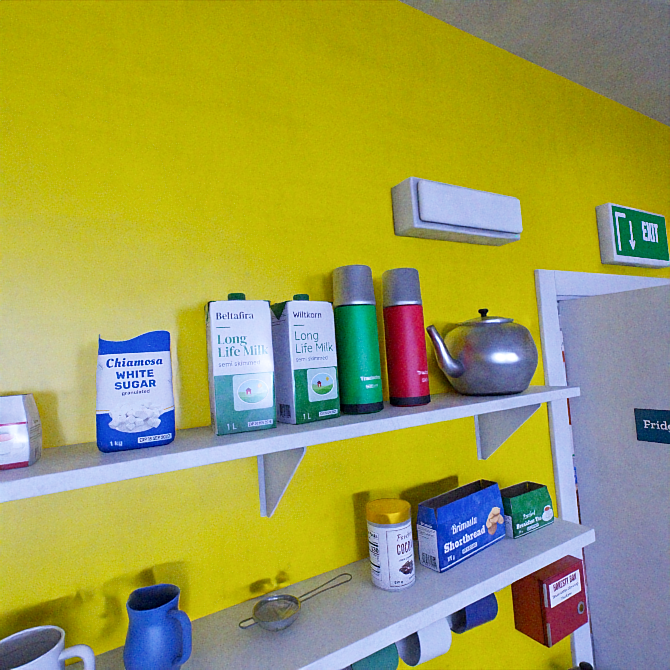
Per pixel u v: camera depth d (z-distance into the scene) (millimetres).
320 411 680
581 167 1376
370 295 743
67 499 609
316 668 566
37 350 607
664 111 1621
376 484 876
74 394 625
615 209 1372
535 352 858
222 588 706
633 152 1565
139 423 544
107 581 625
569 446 1191
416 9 1055
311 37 890
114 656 604
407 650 846
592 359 1159
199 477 703
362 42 958
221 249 754
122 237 675
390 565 722
